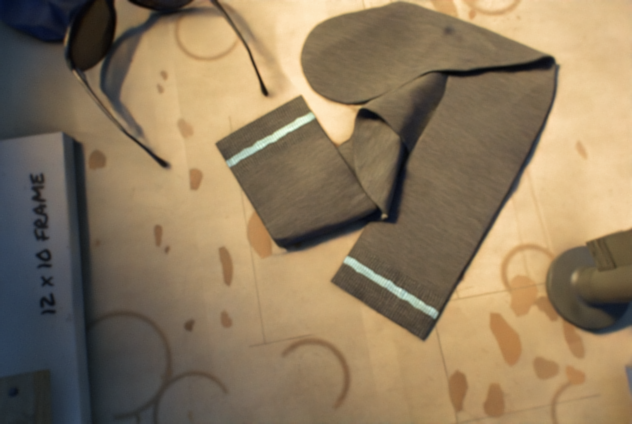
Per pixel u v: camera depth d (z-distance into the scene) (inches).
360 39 17.84
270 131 17.15
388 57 17.71
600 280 14.26
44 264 15.65
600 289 14.31
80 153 17.15
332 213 16.09
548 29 18.06
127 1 18.34
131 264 16.37
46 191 16.15
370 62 17.67
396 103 16.44
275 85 17.65
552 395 15.50
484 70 17.58
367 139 16.62
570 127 17.29
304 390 15.55
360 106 17.48
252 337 15.88
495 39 17.48
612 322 15.61
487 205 16.58
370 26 17.91
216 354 15.78
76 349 15.18
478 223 16.47
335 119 17.38
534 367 15.67
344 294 16.15
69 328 15.26
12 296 15.47
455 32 17.58
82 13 16.37
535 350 15.78
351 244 16.48
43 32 17.61
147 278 16.27
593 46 17.92
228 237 16.54
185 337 15.89
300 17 18.19
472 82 17.43
